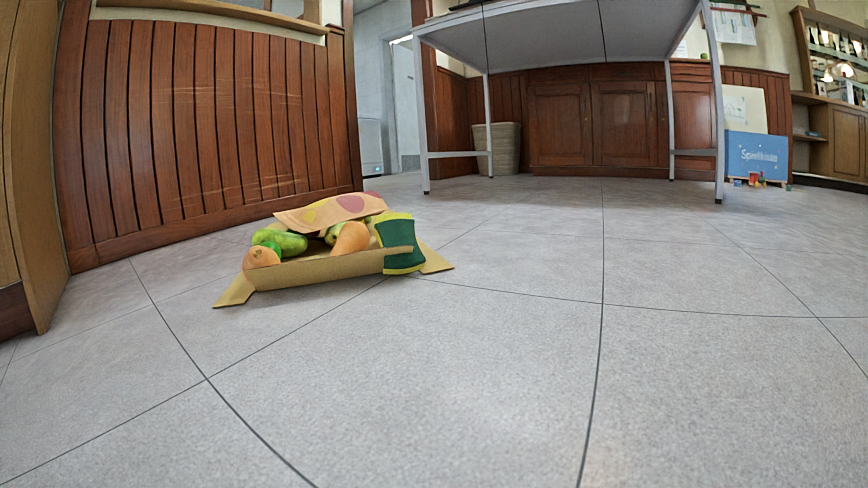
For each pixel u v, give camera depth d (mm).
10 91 143
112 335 289
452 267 516
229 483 137
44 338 227
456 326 340
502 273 484
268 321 365
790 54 1543
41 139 359
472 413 211
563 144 2282
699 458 122
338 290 461
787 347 170
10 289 197
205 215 1035
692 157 1771
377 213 815
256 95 1184
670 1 882
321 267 454
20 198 217
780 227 536
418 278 491
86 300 395
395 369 271
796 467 69
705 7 737
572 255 534
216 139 1056
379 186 2504
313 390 241
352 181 1784
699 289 335
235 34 1032
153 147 819
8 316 185
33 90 256
